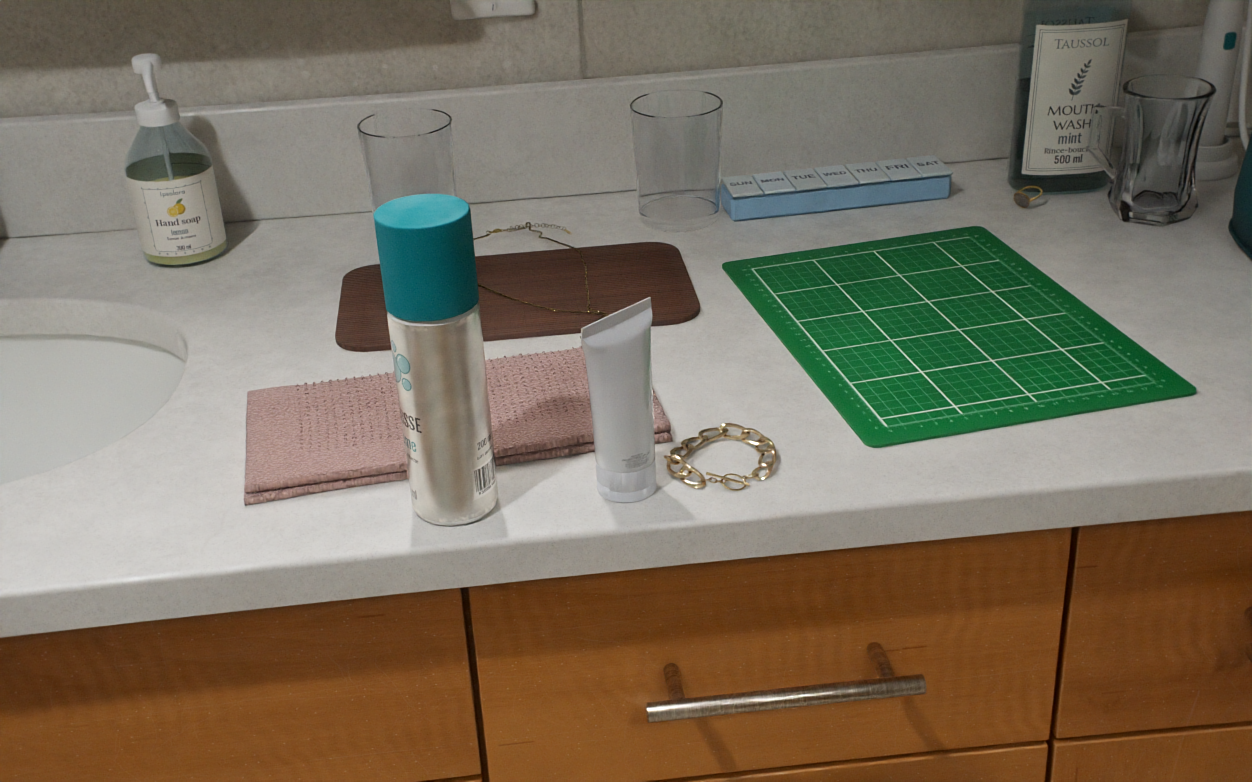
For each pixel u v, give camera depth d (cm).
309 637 87.1
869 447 89.6
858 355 100.0
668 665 90.8
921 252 115.0
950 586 90.6
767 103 128.2
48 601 80.9
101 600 81.2
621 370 81.6
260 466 88.8
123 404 118.3
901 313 105.5
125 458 92.6
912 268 112.4
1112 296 106.8
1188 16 131.5
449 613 87.4
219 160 125.3
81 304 114.9
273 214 128.0
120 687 87.2
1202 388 94.2
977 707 95.3
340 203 128.2
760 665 91.8
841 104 129.0
